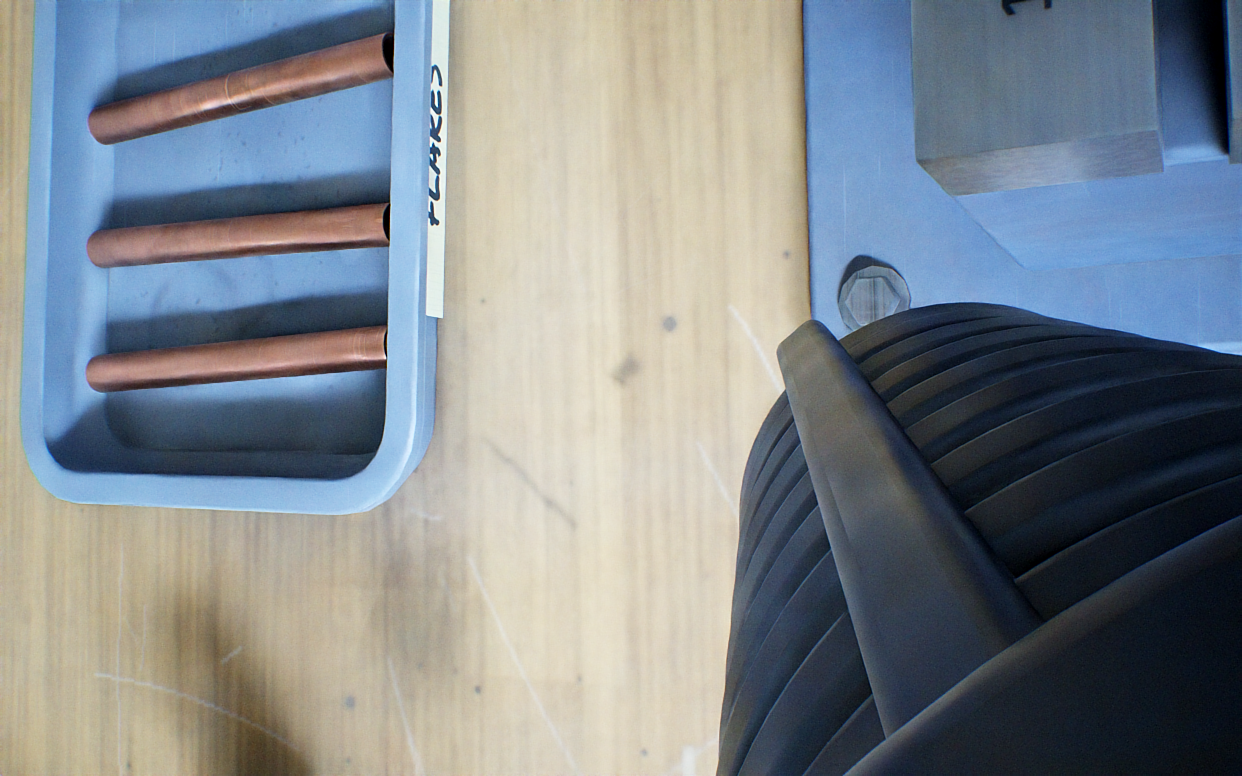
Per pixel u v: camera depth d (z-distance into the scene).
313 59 0.287
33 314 0.317
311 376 0.295
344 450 0.290
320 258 0.296
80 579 0.332
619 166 0.265
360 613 0.290
